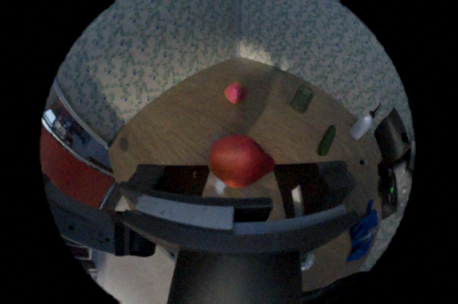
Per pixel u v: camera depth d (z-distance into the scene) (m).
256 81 0.505
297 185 0.074
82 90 0.131
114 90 0.274
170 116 0.404
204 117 0.391
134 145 0.349
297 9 0.175
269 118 0.383
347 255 0.112
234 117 0.387
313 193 0.052
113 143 0.361
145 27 0.180
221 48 0.564
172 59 0.405
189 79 0.538
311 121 0.380
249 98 0.436
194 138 0.351
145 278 0.477
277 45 0.479
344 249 0.135
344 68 0.288
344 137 0.344
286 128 0.362
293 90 0.478
